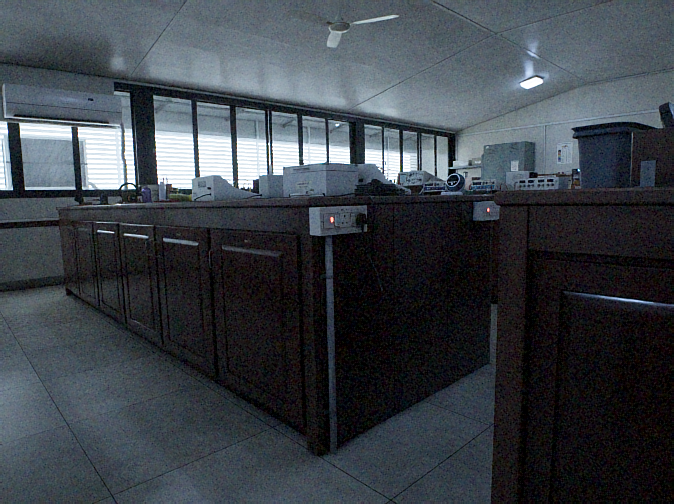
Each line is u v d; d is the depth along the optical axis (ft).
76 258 12.545
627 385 2.523
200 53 16.331
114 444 5.225
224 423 5.723
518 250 2.872
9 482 4.457
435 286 6.276
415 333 6.024
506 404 3.034
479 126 32.239
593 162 3.149
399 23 16.444
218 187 8.565
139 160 17.986
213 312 6.465
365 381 5.385
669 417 2.375
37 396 6.577
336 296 4.947
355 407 5.294
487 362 7.524
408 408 6.029
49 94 14.926
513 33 18.348
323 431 4.950
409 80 22.175
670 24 17.149
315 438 4.926
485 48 19.707
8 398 6.502
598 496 2.690
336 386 5.046
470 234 6.839
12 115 14.455
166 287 7.613
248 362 5.778
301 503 4.146
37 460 4.873
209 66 17.449
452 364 6.746
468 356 7.065
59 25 13.140
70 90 15.432
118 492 4.323
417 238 5.905
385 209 5.417
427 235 6.057
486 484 4.341
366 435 5.357
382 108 25.804
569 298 2.736
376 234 5.335
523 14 16.381
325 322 4.859
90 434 5.459
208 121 23.939
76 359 8.200
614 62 22.355
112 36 14.246
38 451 5.059
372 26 16.373
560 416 2.844
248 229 5.551
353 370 5.223
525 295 2.873
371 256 5.211
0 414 5.983
